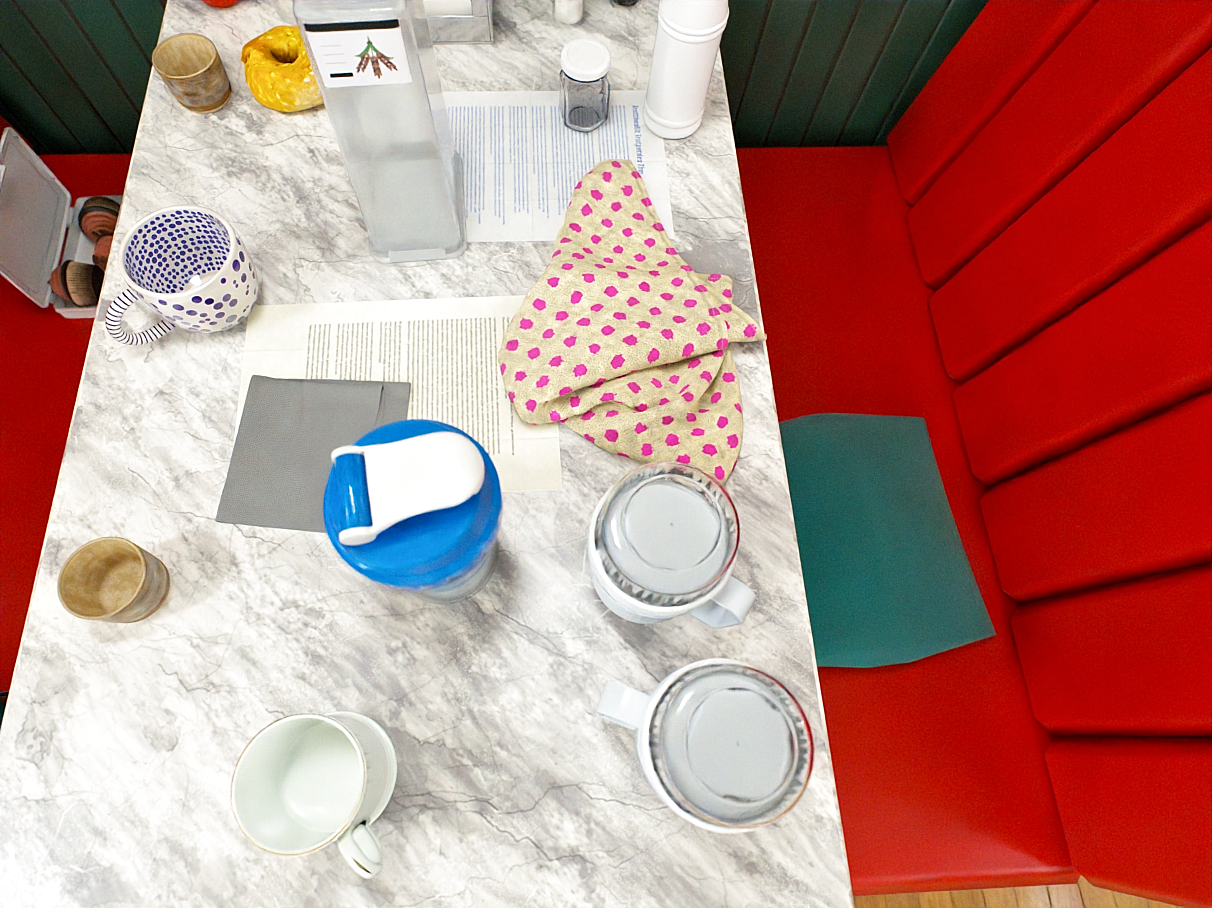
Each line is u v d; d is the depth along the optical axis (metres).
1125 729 0.725
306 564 0.583
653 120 0.740
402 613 0.571
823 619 0.811
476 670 0.558
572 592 0.582
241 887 0.501
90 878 0.500
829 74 1.075
